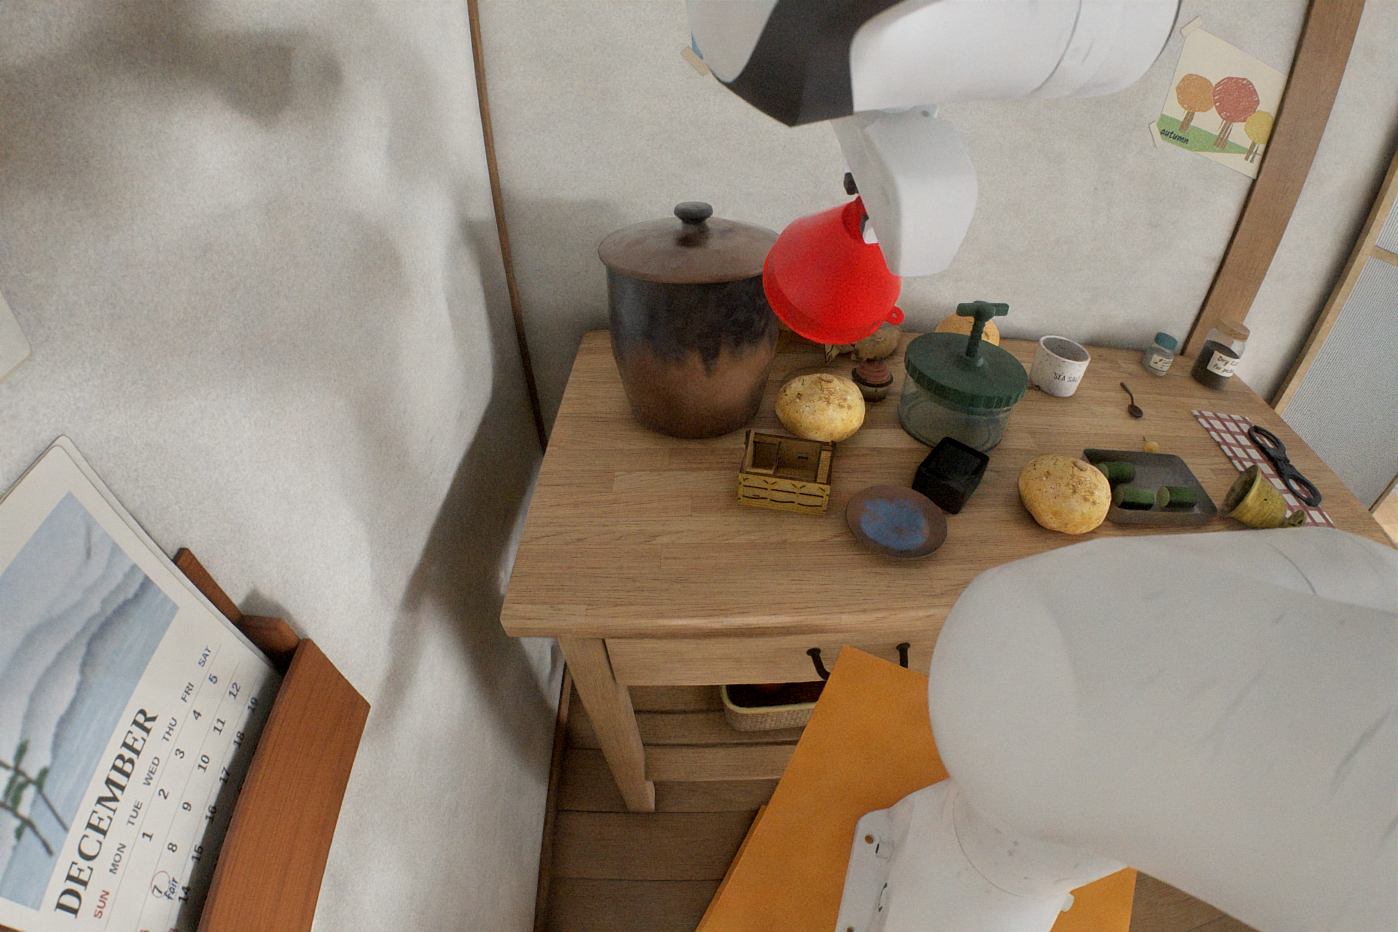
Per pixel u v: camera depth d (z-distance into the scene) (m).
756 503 0.715
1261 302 1.021
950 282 1.017
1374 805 0.077
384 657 0.557
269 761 0.294
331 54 0.388
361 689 0.504
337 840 0.420
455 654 0.747
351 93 0.434
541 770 1.110
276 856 0.279
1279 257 0.940
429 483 0.690
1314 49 0.623
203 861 0.238
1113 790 0.128
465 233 0.766
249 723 0.309
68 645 0.188
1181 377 1.038
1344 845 0.079
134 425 0.251
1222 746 0.111
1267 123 0.747
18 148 0.143
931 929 0.306
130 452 0.248
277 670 0.354
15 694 0.153
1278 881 0.092
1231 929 0.880
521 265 0.960
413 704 0.611
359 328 0.514
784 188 0.894
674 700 1.155
